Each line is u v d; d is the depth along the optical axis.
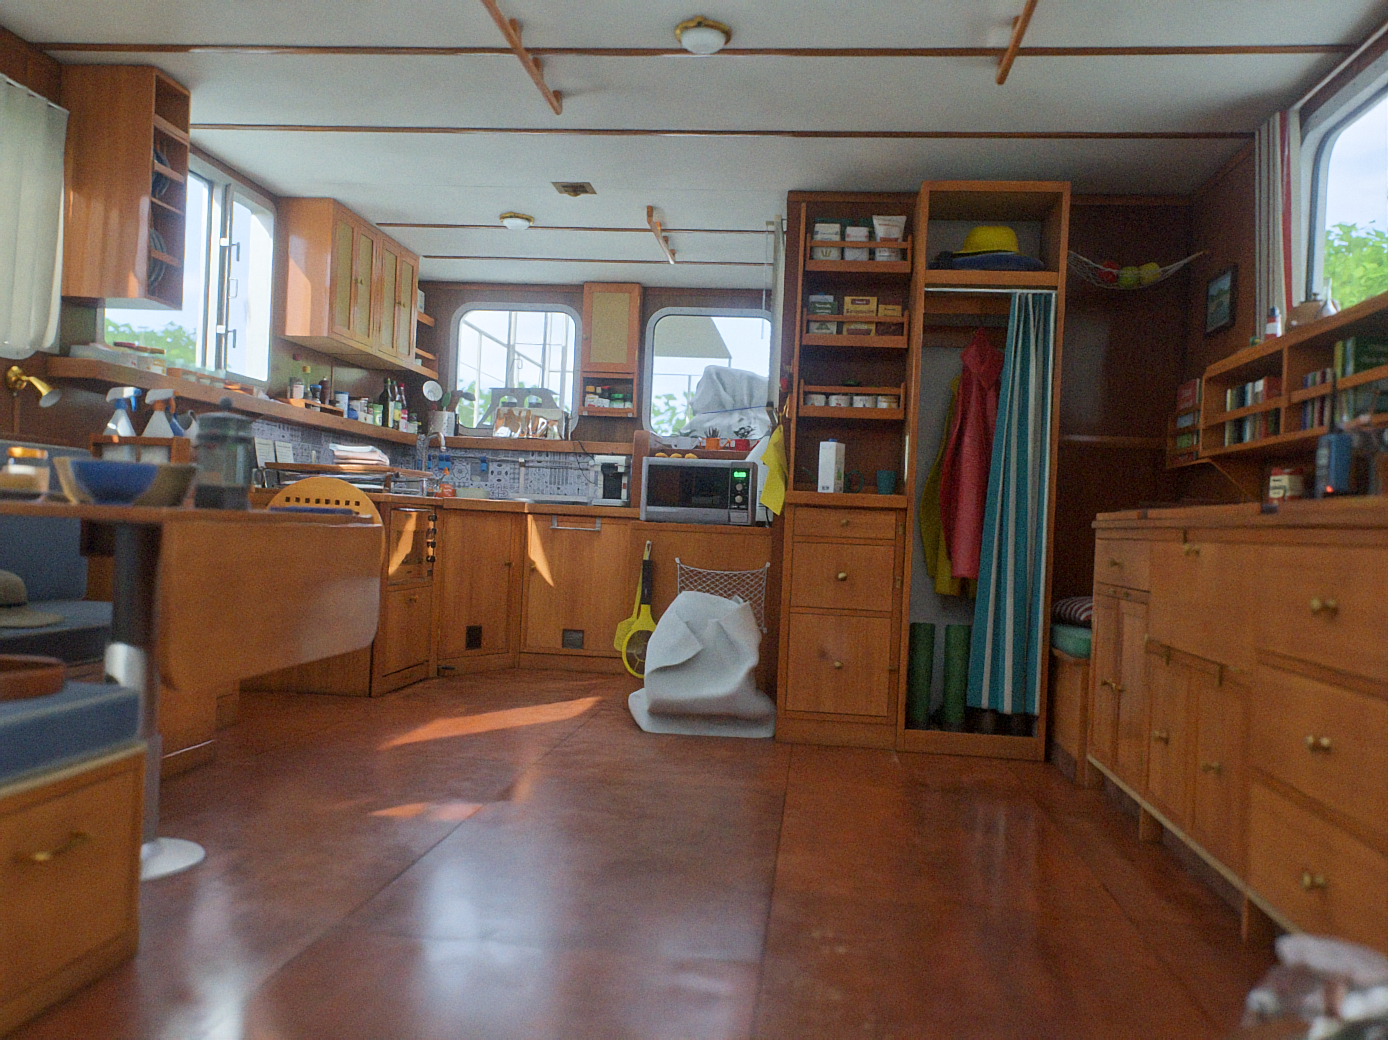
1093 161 3.899
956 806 3.131
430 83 3.464
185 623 1.918
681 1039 1.644
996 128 3.624
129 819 1.829
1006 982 1.912
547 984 1.815
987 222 4.294
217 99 3.698
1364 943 1.718
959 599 4.296
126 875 1.830
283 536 2.248
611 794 3.083
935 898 2.332
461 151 4.093
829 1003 1.792
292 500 4.462
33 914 1.618
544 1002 1.748
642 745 3.777
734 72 3.269
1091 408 4.258
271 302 4.745
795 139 3.803
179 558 1.891
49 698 1.698
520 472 6.111
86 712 1.716
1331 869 1.832
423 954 1.916
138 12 3.077
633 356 6.166
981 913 2.253
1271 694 2.095
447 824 2.716
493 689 4.848
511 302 6.361
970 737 3.859
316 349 5.195
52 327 3.422
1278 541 2.092
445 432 6.226
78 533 3.275
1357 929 1.741
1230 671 2.305
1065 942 2.116
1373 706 1.717
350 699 4.436
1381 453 2.352
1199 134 3.592
